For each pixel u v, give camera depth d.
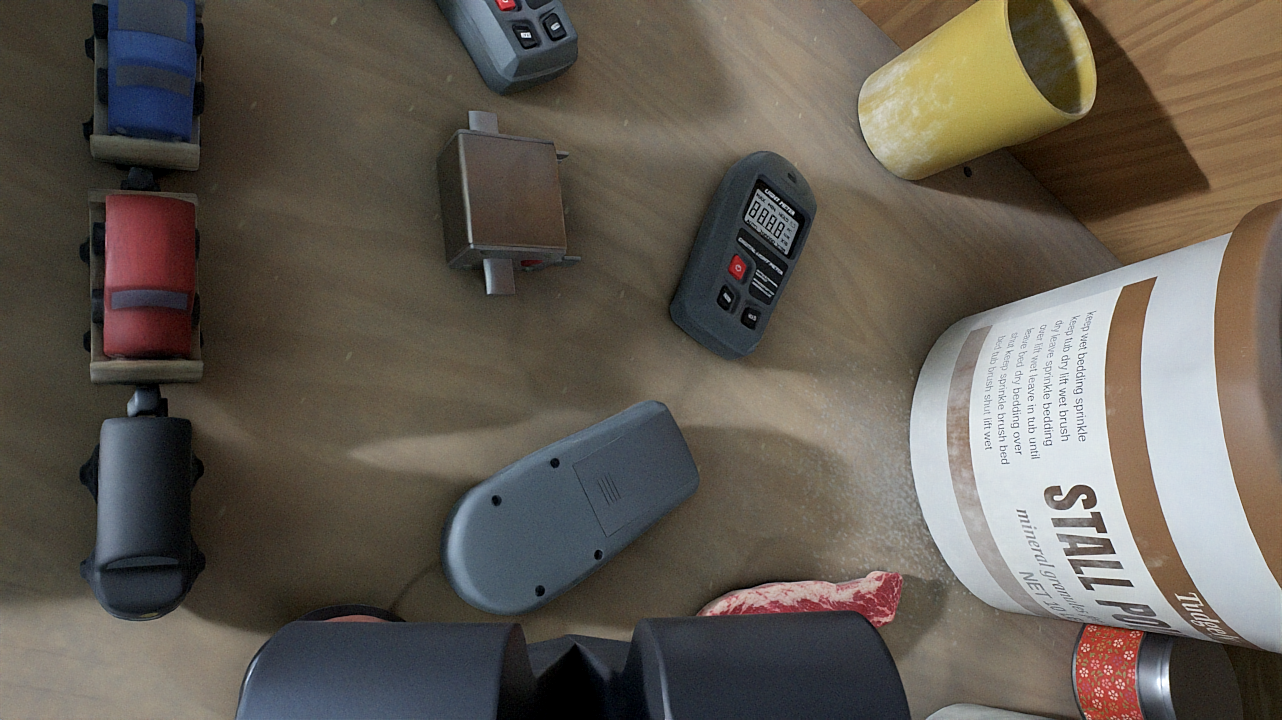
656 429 0.351
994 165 0.573
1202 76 0.483
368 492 0.313
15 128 0.273
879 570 0.445
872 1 0.519
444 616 0.319
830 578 0.426
